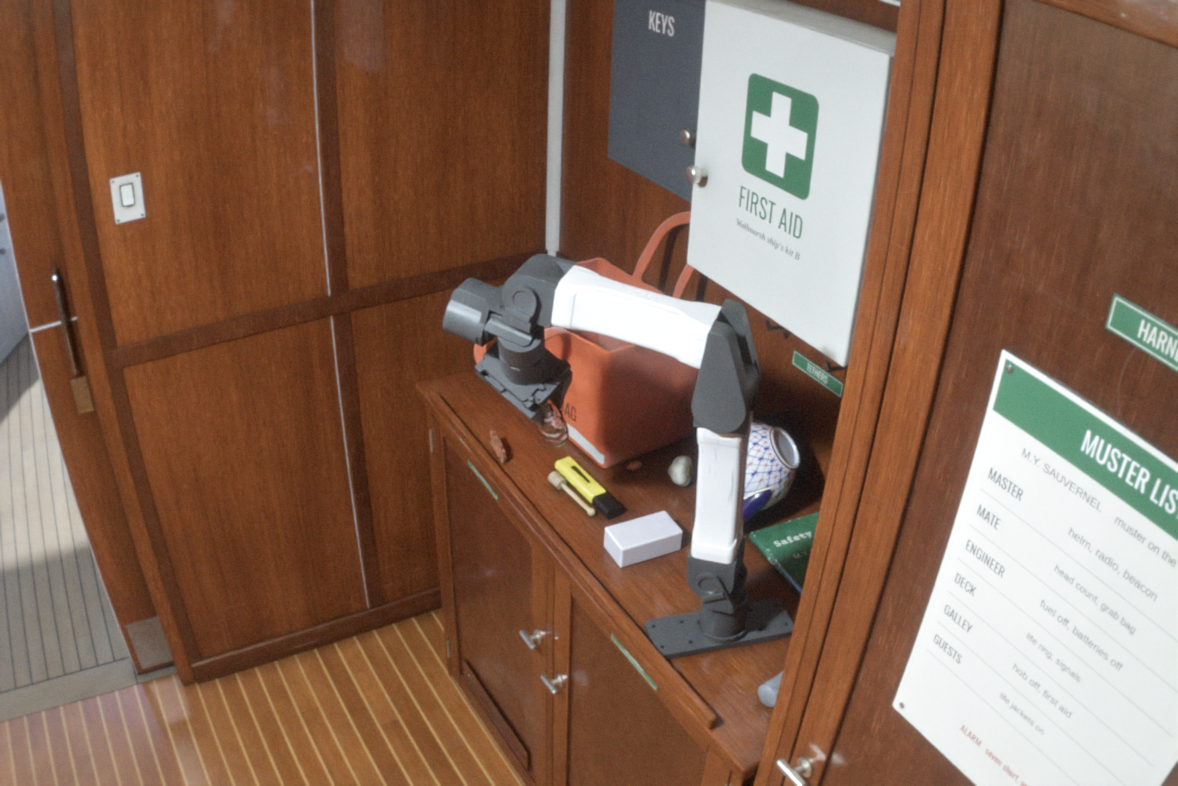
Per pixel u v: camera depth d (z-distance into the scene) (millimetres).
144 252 1760
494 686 2012
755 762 1144
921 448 790
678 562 1461
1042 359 657
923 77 676
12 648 2315
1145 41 506
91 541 2052
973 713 793
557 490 1600
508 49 1962
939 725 836
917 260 737
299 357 2060
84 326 1751
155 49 1578
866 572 882
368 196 1967
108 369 1824
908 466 803
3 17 1437
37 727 2099
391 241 2045
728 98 1340
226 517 2147
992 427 713
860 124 1134
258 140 1781
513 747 1999
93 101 1559
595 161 2011
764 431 1502
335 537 2339
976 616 769
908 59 684
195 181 1751
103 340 1790
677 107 1560
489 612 1903
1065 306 627
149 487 1998
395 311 2133
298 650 2430
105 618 2466
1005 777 767
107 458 1987
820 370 1540
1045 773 722
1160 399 571
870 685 922
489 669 2009
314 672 2386
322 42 1746
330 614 2445
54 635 2382
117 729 2141
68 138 1562
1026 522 701
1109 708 651
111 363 1822
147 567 2082
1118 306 585
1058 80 577
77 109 1545
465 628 2081
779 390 1648
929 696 842
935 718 840
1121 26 513
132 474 1961
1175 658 588
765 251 1363
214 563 2185
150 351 1857
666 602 1387
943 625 808
